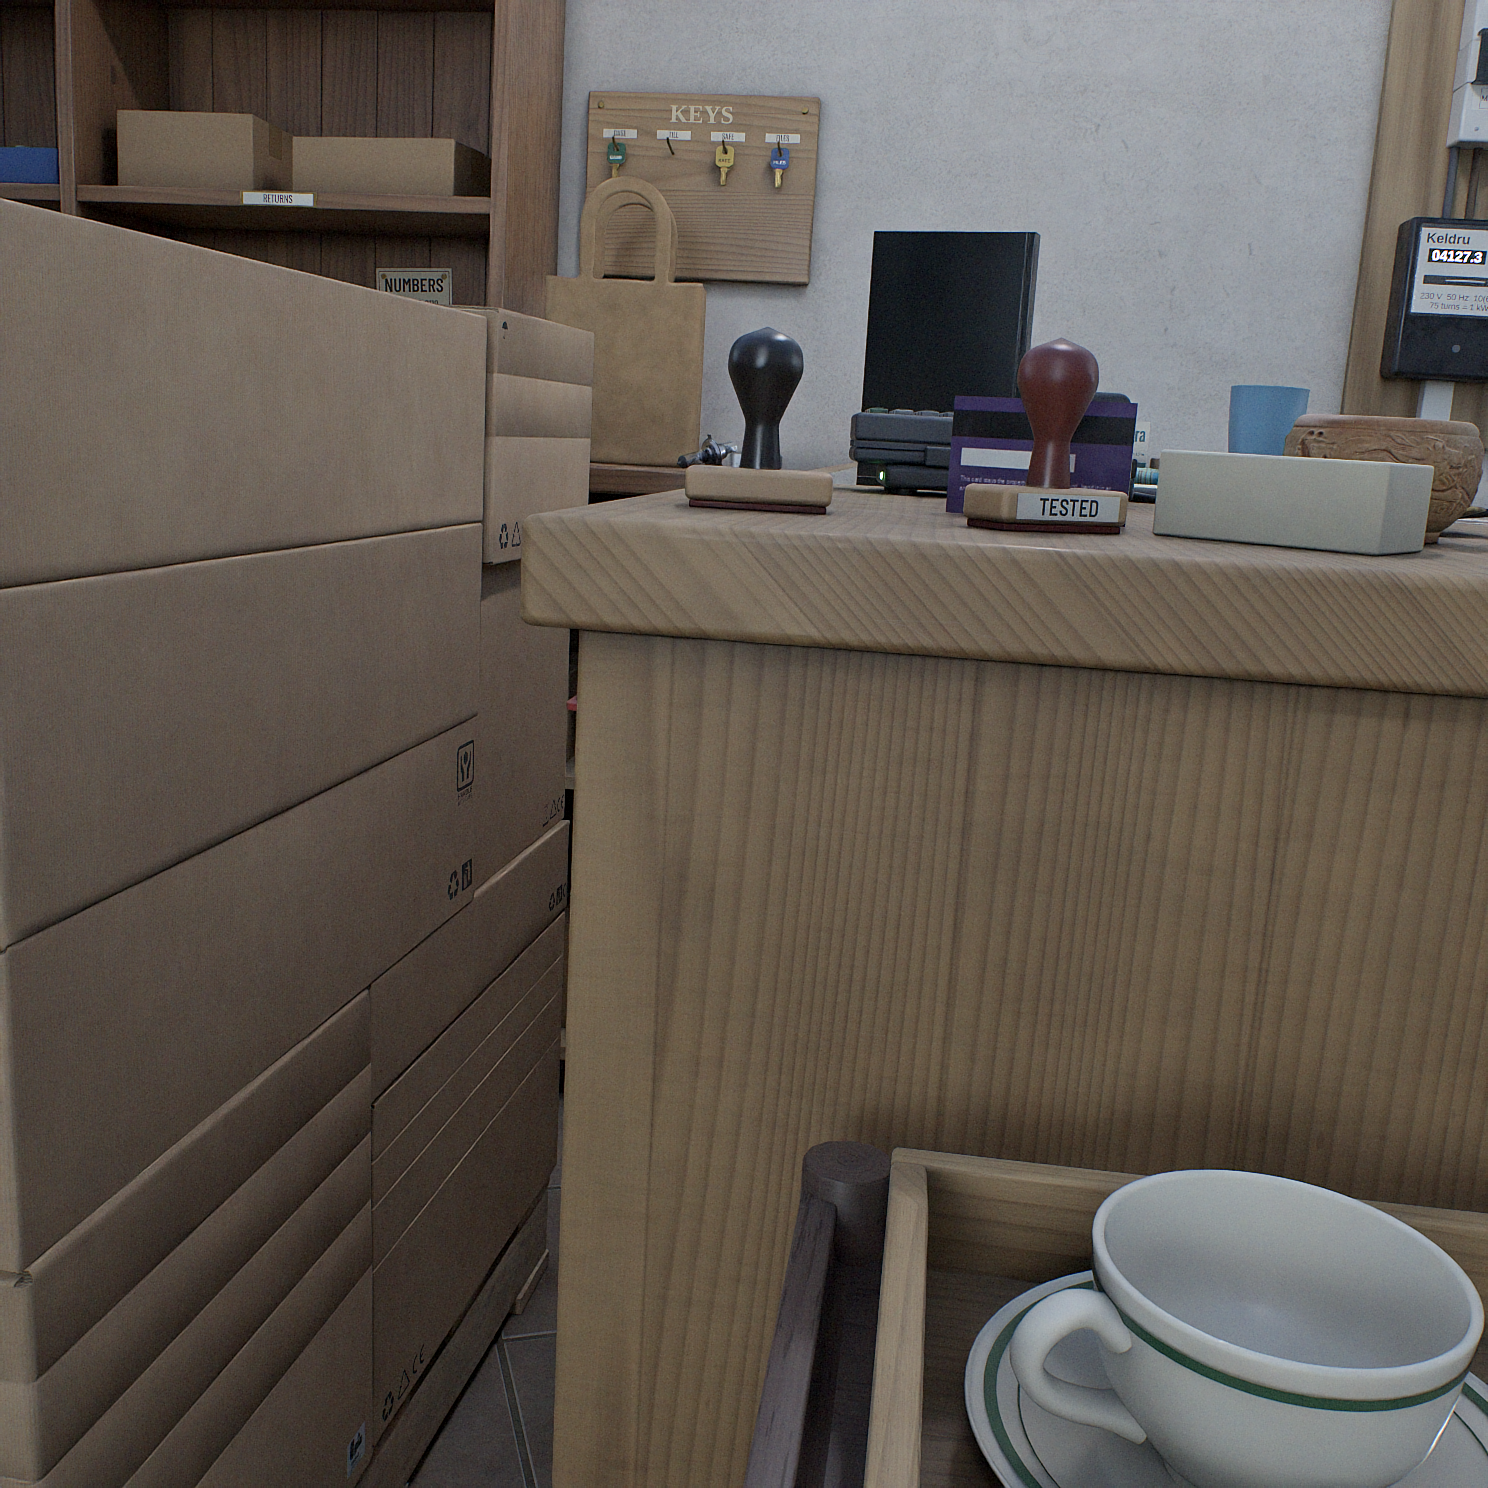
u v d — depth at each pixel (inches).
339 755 39.64
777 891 21.47
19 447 25.72
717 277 84.76
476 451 47.67
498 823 54.19
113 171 82.59
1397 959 20.40
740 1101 22.21
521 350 50.34
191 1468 34.91
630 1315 23.20
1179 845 20.51
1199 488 23.26
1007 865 20.91
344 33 85.49
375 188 78.76
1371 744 19.87
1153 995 20.99
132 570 29.64
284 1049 38.08
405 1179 47.54
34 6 87.57
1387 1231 14.72
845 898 21.35
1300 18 78.60
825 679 20.75
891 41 81.73
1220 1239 15.55
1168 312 82.50
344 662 39.41
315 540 37.16
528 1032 59.55
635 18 83.39
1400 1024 20.57
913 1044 21.64
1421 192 78.81
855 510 26.32
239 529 33.43
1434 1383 12.39
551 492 55.08
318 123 86.71
